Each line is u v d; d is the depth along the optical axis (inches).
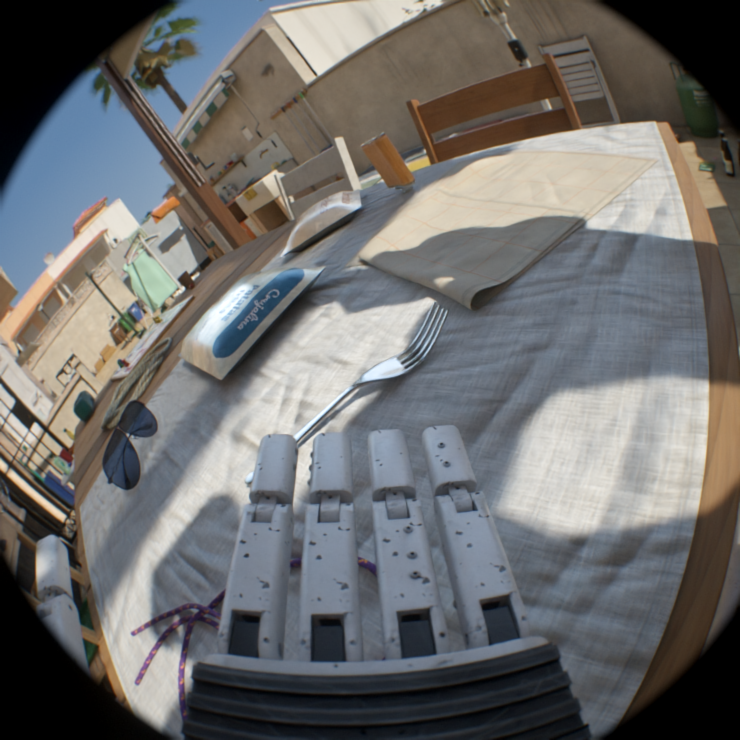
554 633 4.33
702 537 3.91
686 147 61.71
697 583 3.48
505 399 8.18
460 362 9.78
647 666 3.05
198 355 18.58
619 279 8.58
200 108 150.00
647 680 2.90
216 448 13.38
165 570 9.89
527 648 2.31
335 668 2.25
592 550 4.97
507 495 6.59
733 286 34.31
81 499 19.85
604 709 2.92
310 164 47.25
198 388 18.83
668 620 3.40
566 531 5.47
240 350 16.29
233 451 12.58
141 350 38.03
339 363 12.81
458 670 2.10
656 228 8.97
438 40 91.15
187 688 6.10
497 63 89.85
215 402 16.28
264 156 175.13
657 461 5.25
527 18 70.32
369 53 105.54
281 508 4.27
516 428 7.51
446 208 17.42
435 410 9.08
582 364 7.61
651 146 12.54
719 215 42.82
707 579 3.40
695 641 2.84
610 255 9.37
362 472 8.90
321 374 12.94
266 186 160.29
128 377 33.00
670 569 3.92
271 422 12.53
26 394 110.72
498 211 14.63
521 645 2.34
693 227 8.13
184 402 18.70
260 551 3.60
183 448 15.01
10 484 86.99
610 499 5.38
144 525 12.50
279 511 4.15
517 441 7.28
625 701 2.82
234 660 2.20
